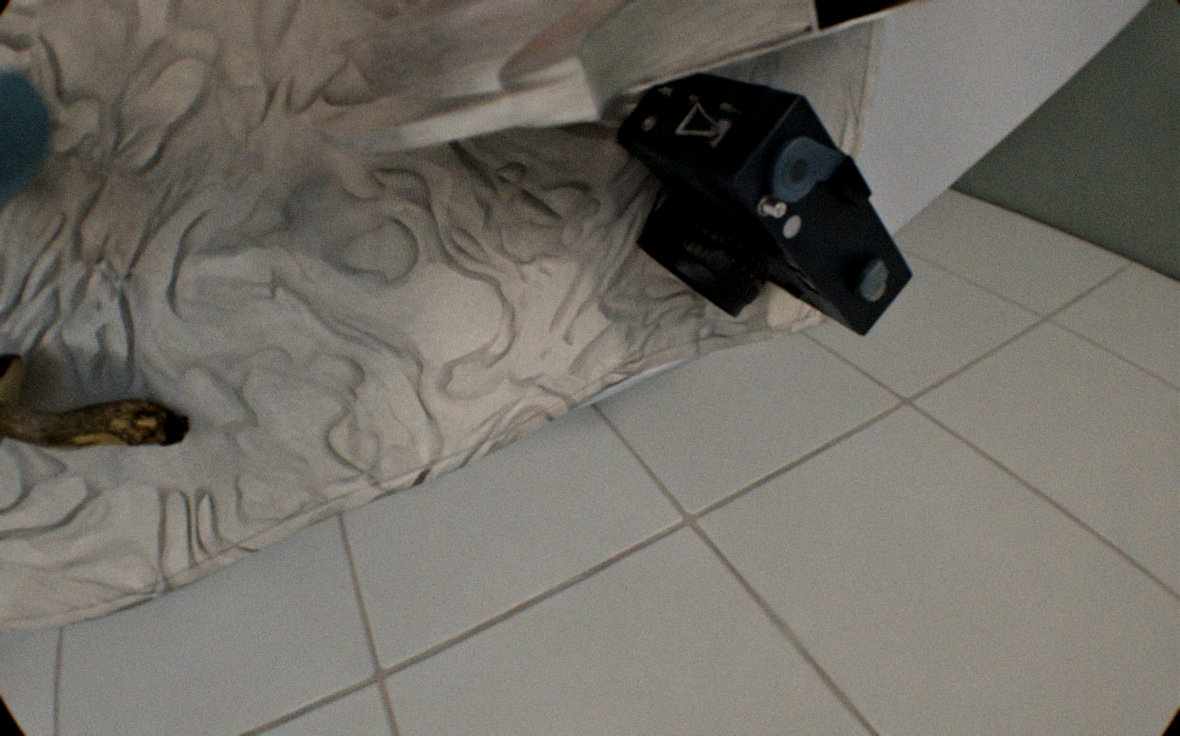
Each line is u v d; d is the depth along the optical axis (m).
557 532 0.366
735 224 0.194
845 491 0.370
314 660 0.308
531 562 0.350
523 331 0.230
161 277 0.159
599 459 0.413
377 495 0.237
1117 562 0.302
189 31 0.134
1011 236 0.622
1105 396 0.410
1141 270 0.545
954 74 0.277
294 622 0.328
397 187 0.180
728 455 0.405
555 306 0.232
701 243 0.195
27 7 0.110
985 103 0.300
